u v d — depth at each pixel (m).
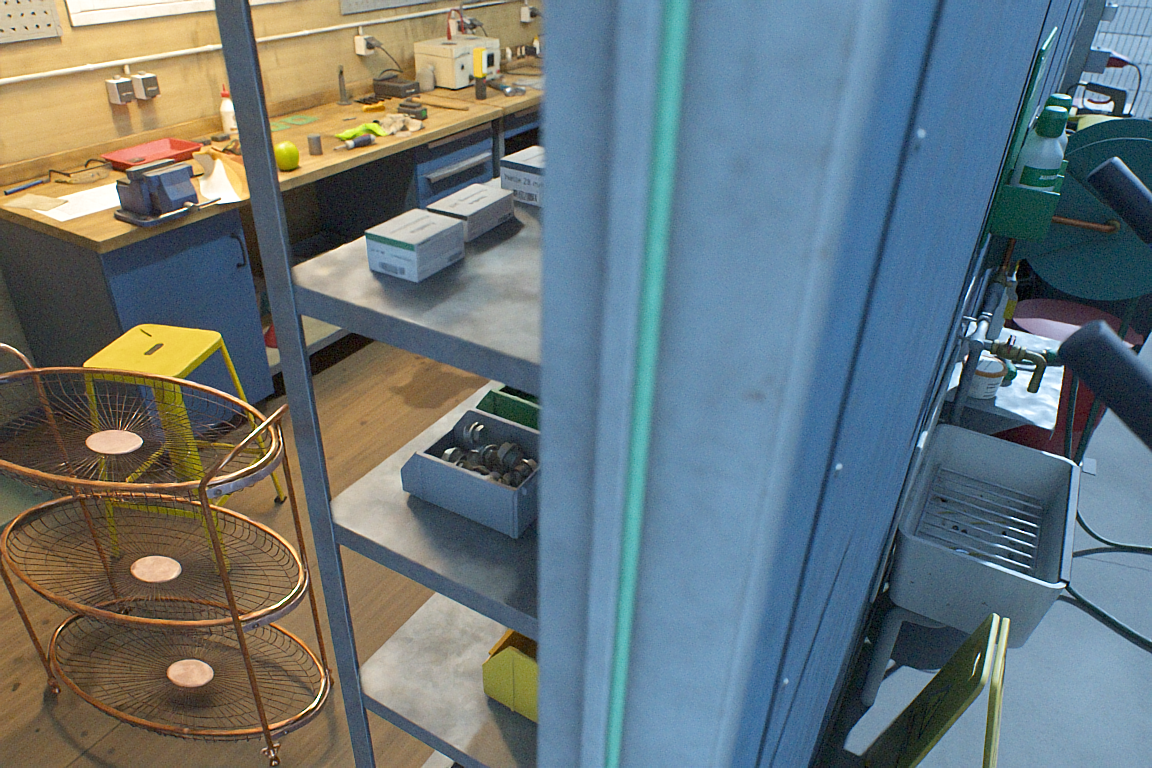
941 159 0.562
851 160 0.283
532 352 0.685
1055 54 2.173
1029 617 1.660
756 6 0.247
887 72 0.316
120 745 1.954
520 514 0.909
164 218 2.326
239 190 2.688
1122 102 3.994
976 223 1.192
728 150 0.271
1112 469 3.010
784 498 0.369
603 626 0.391
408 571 0.908
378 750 1.962
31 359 2.962
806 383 0.333
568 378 0.352
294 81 3.609
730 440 0.323
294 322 0.805
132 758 1.927
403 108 3.542
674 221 0.293
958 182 0.731
